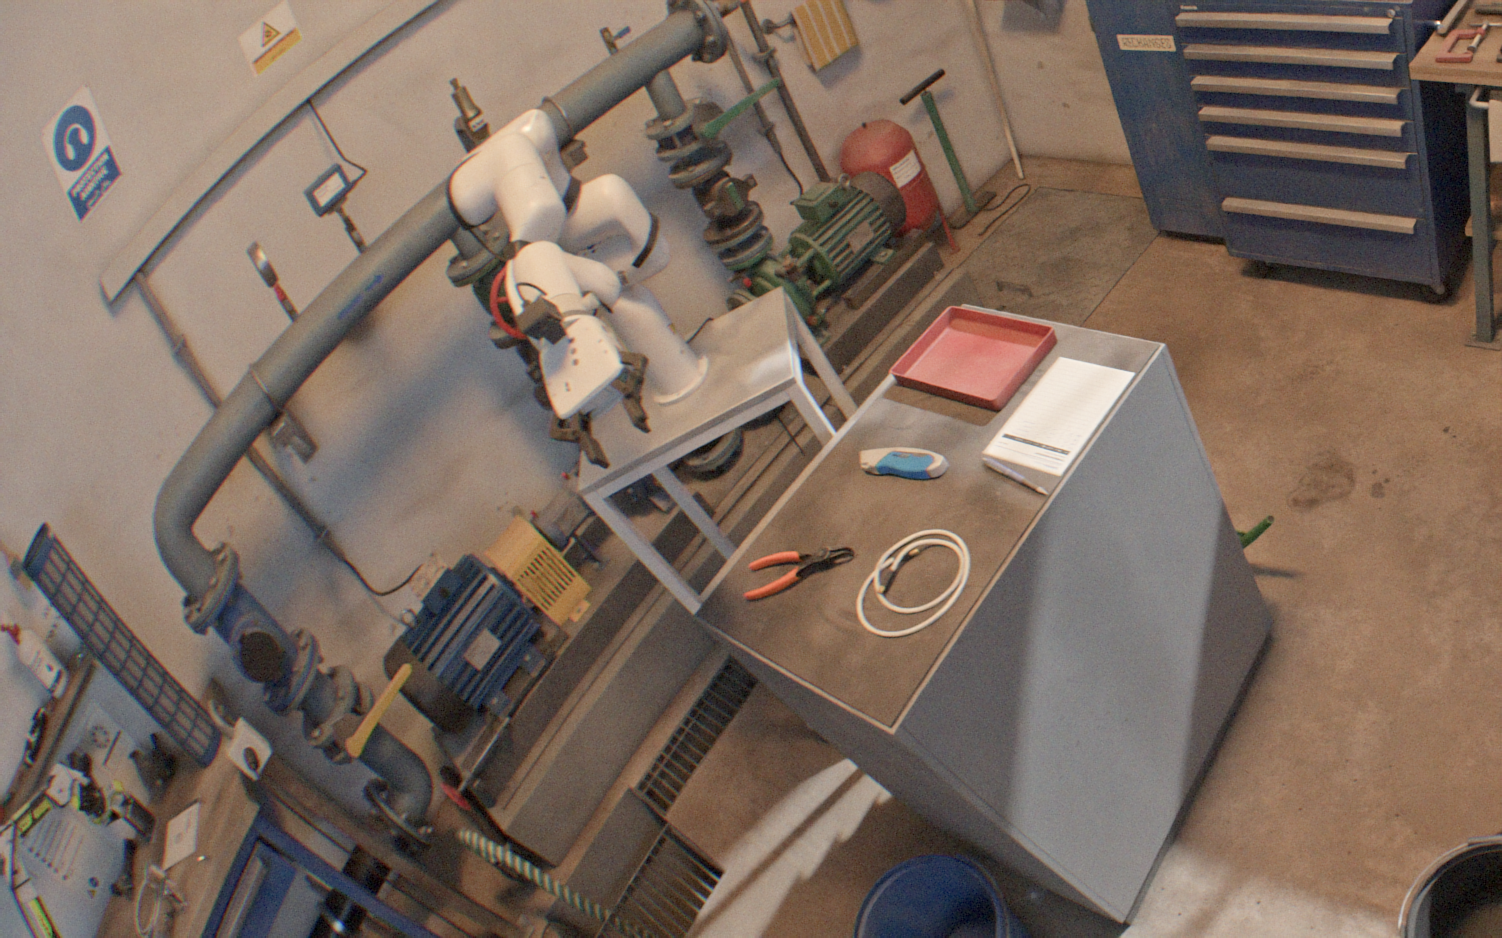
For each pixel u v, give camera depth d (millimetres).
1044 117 3616
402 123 1505
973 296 2897
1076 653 1324
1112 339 1476
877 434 1352
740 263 2226
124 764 573
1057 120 3604
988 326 1523
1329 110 2424
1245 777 1784
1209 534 1679
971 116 3522
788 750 1826
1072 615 1307
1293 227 2733
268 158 1148
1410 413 2515
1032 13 3286
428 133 1582
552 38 1881
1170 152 2913
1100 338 1481
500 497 1873
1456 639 1997
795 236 2450
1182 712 1654
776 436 2334
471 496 1785
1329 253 2755
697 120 1961
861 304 2588
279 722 1126
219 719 714
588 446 817
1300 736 1848
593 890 1574
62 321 561
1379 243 2669
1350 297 2897
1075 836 1351
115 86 662
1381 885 1602
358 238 1222
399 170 1518
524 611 1603
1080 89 3459
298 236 1258
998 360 1456
